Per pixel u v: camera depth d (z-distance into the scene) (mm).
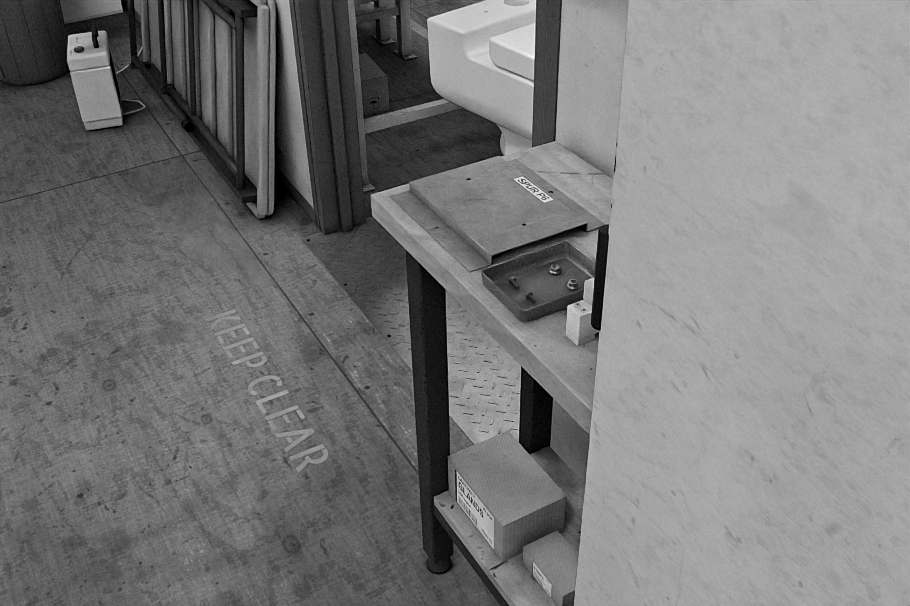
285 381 2024
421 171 2767
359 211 2508
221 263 2394
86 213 2608
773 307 443
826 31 367
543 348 961
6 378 2044
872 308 390
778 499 484
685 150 464
